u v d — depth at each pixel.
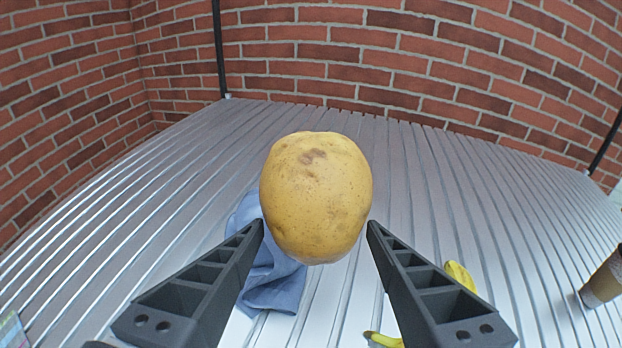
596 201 0.329
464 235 0.282
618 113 0.294
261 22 0.649
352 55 0.636
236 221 0.248
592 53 0.301
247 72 0.777
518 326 0.163
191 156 0.446
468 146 0.529
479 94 0.558
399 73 0.620
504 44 0.442
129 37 0.780
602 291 0.123
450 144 0.530
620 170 0.397
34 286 0.165
